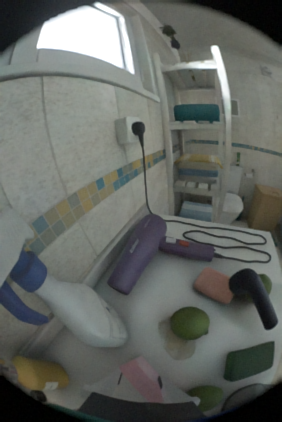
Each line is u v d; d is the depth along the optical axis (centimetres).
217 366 8.4
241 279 16.5
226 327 14.8
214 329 15.3
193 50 59.3
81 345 14.4
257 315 13.9
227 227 37.8
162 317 19.8
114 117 25.8
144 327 18.4
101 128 23.4
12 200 11.3
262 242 28.9
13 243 5.5
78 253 23.9
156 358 12.7
